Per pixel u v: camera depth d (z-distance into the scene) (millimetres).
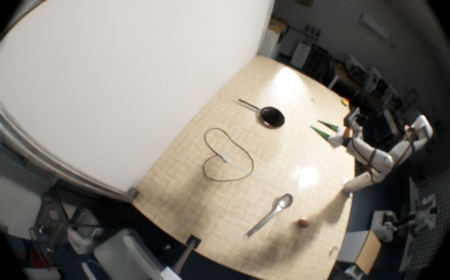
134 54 325
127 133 459
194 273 952
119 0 168
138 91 421
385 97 1598
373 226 1035
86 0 96
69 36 119
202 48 612
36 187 331
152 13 281
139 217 1198
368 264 480
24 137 75
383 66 1720
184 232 562
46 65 99
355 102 2874
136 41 303
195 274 947
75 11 92
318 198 697
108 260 537
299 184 742
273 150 850
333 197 699
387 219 858
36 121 116
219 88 1080
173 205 628
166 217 590
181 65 555
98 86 269
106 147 382
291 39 2928
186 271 954
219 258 507
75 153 261
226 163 780
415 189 762
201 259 1054
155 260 690
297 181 752
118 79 322
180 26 411
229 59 956
